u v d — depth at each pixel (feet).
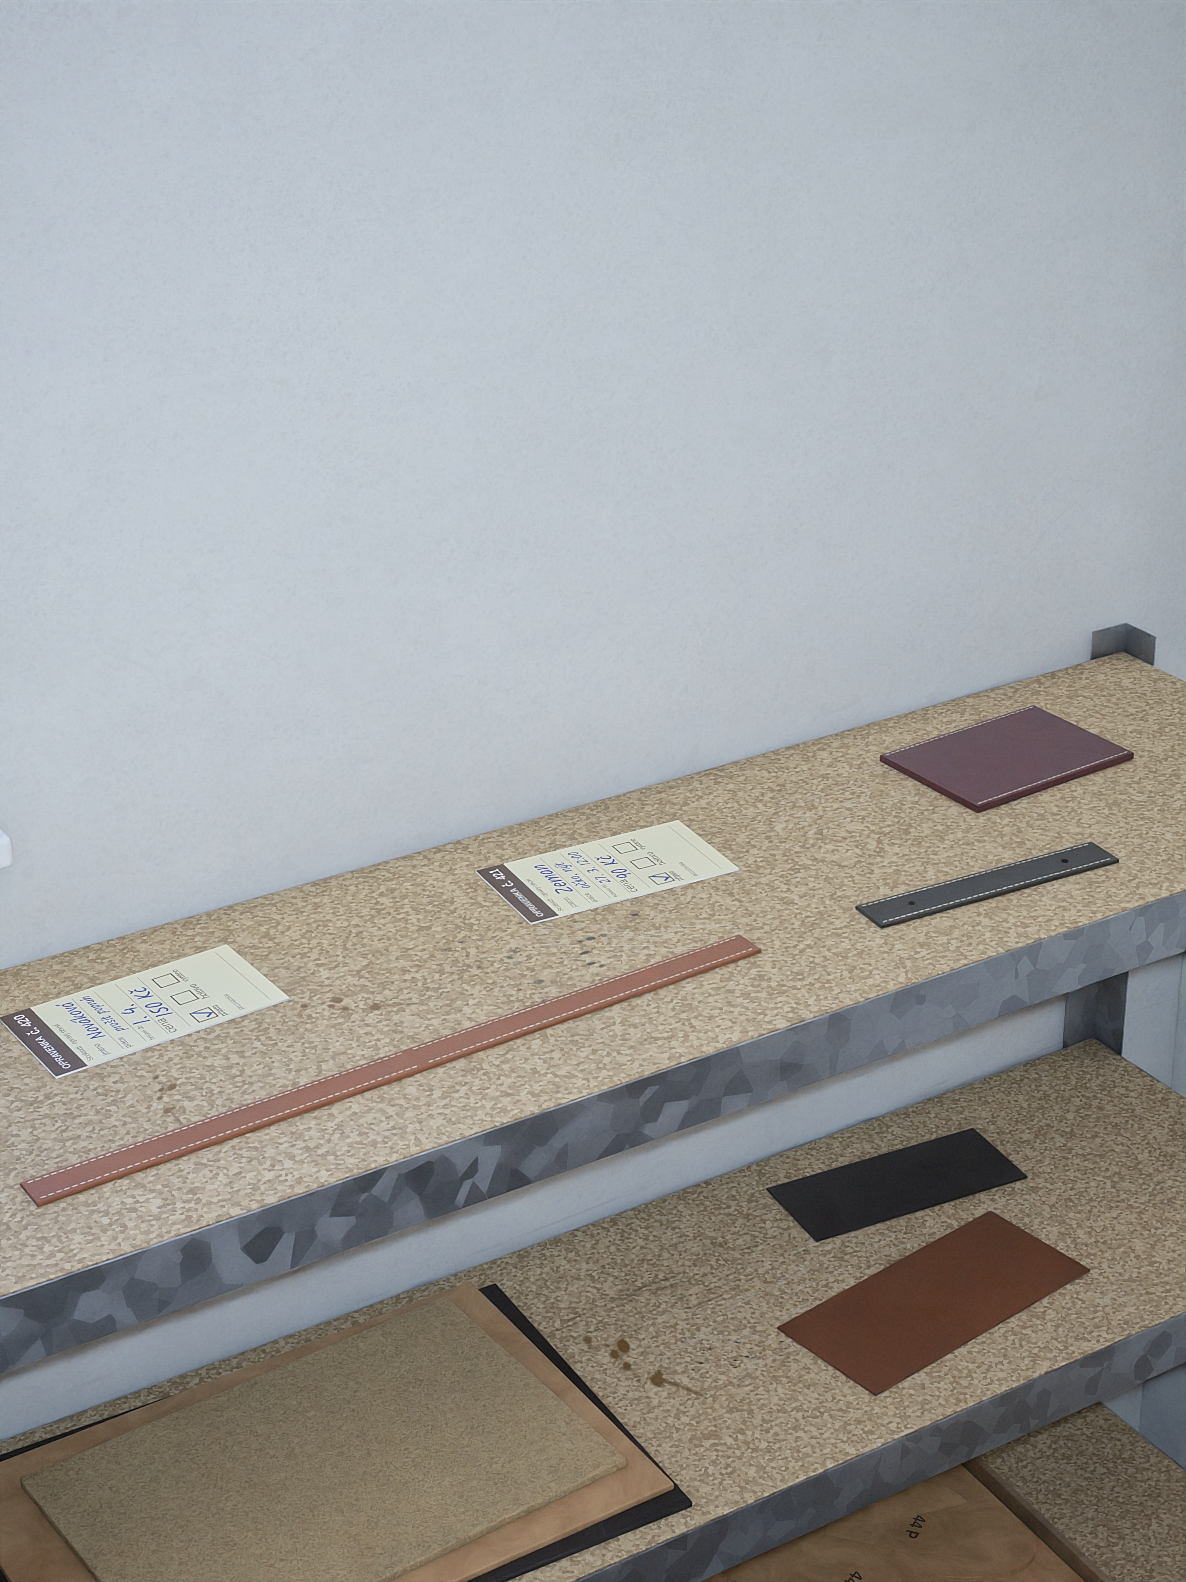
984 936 5.062
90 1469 5.253
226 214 4.721
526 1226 5.999
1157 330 6.004
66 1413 5.513
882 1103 6.467
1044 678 6.144
